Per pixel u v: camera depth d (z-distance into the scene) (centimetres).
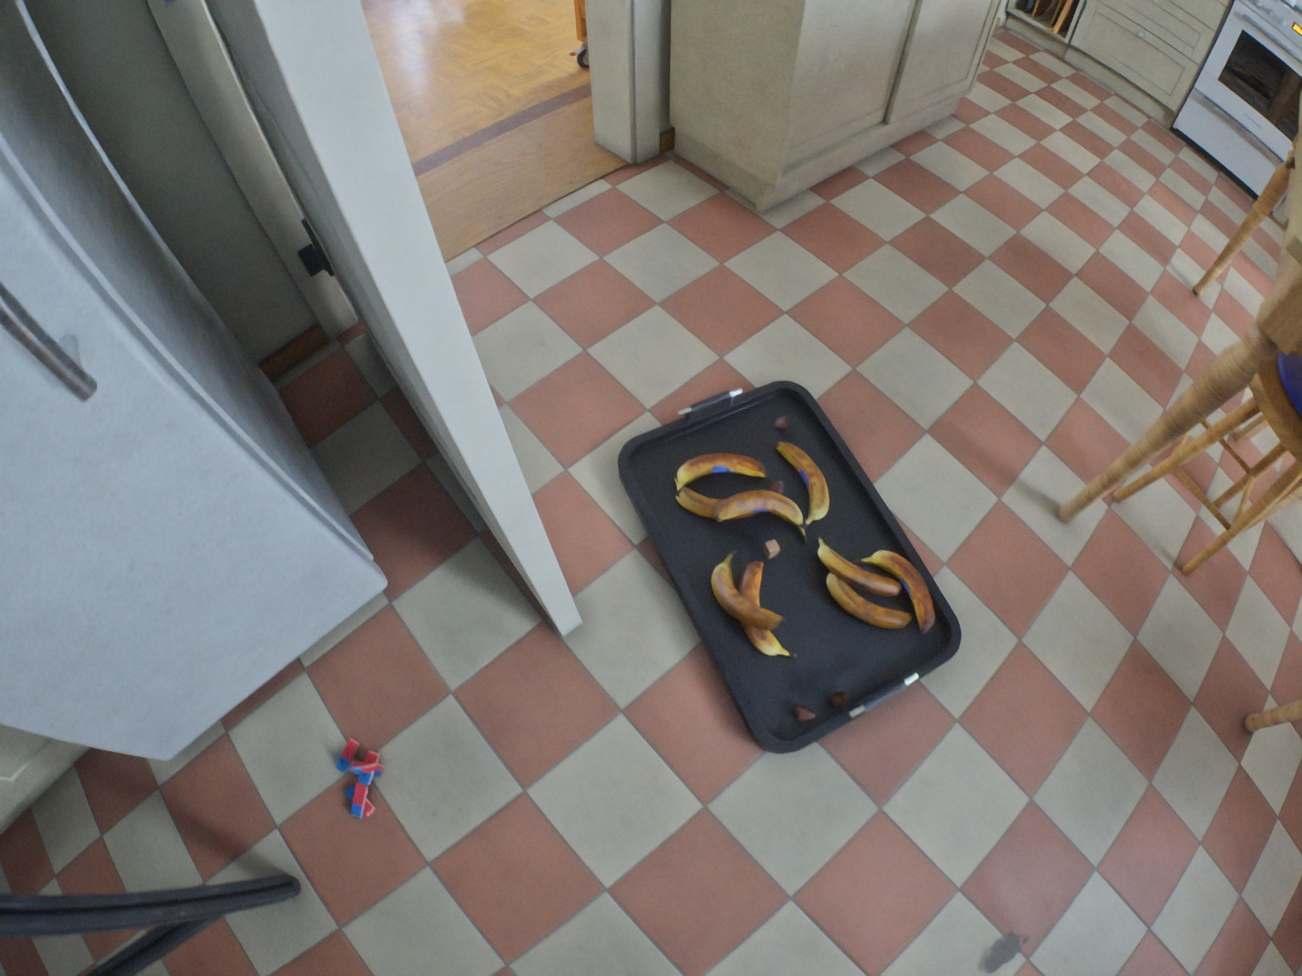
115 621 59.0
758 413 118.3
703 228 144.0
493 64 188.0
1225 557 104.1
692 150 152.8
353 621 101.9
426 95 179.6
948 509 110.4
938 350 127.4
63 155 41.0
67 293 34.4
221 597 71.4
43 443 39.9
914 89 144.3
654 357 126.1
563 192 150.7
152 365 45.1
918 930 78.4
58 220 34.2
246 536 68.1
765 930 79.9
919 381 123.5
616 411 120.3
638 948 79.1
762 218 145.9
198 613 69.8
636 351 126.8
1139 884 77.2
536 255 140.3
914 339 128.7
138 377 44.4
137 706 70.8
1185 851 78.4
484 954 78.2
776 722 93.2
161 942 57.6
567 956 78.4
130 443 47.8
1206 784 83.6
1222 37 136.7
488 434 46.7
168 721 78.6
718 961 78.0
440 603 103.5
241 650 81.8
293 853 83.7
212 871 80.9
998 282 137.8
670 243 141.6
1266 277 149.1
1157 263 145.7
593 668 98.7
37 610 48.4
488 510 61.5
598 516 110.5
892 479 113.3
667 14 123.7
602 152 158.8
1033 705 93.6
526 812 88.4
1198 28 143.9
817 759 91.6
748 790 89.7
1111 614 100.1
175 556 61.0
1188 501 110.4
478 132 166.4
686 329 129.4
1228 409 122.0
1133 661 95.8
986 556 106.1
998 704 94.1
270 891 72.8
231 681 84.8
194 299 82.1
